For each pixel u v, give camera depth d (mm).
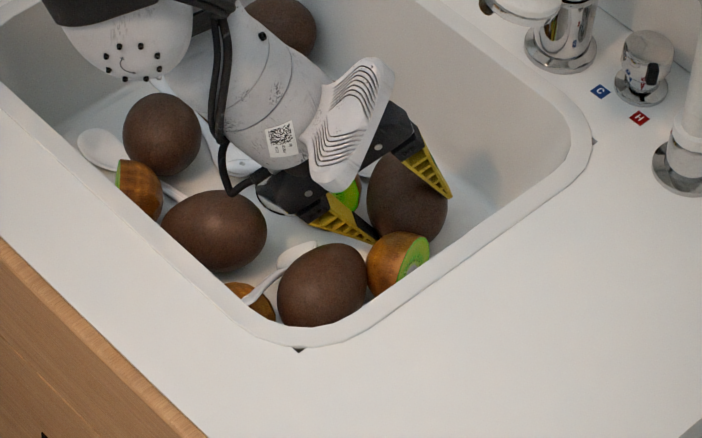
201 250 1385
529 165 1428
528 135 1417
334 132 1259
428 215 1410
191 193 1471
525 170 1434
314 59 1562
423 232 1412
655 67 1360
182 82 1229
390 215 1409
